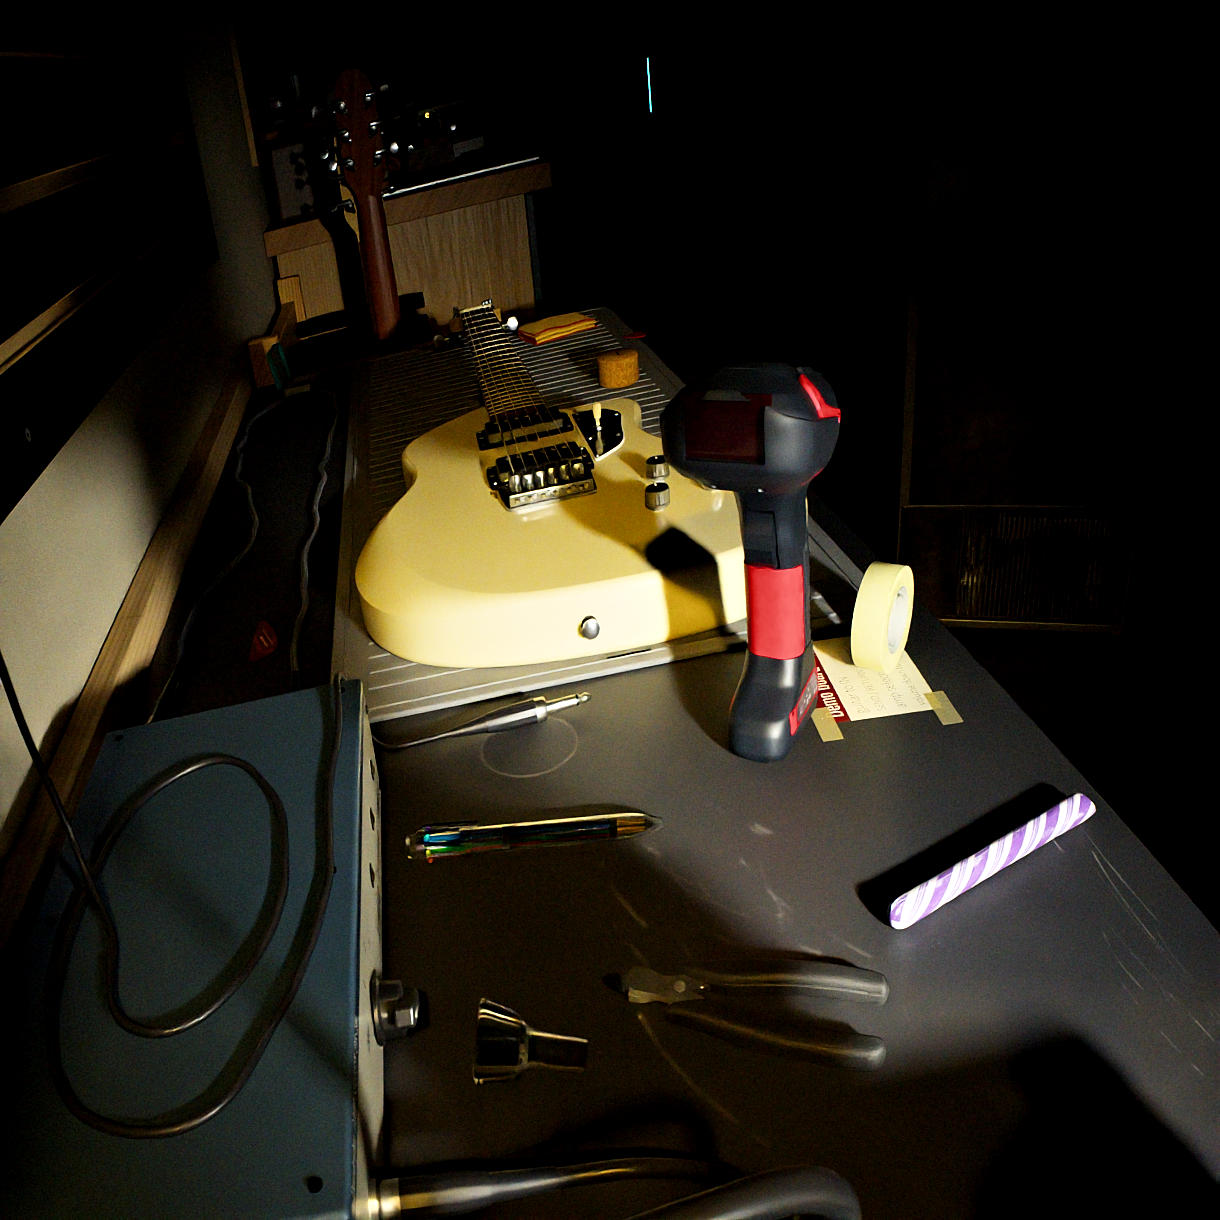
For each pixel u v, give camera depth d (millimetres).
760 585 542
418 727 683
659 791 571
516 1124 422
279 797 505
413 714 696
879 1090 392
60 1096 380
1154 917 419
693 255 2711
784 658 558
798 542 524
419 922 533
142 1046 391
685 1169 351
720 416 459
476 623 697
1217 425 2701
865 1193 360
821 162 3274
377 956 481
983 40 2374
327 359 1830
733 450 463
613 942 490
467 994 486
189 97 1509
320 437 1273
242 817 499
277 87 2471
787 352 3976
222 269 1611
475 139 2523
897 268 4687
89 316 843
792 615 543
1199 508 2360
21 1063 399
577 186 4363
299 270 2192
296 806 495
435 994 490
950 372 1935
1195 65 2016
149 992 415
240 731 565
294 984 394
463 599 701
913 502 2081
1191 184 2159
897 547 2138
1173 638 1977
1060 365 1835
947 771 527
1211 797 1612
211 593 950
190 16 1602
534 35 4391
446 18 4371
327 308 2227
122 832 513
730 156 4299
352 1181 326
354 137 1667
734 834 529
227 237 1697
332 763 510
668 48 2517
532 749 632
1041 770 509
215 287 1532
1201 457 2568
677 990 443
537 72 4213
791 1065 411
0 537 661
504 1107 430
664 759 593
